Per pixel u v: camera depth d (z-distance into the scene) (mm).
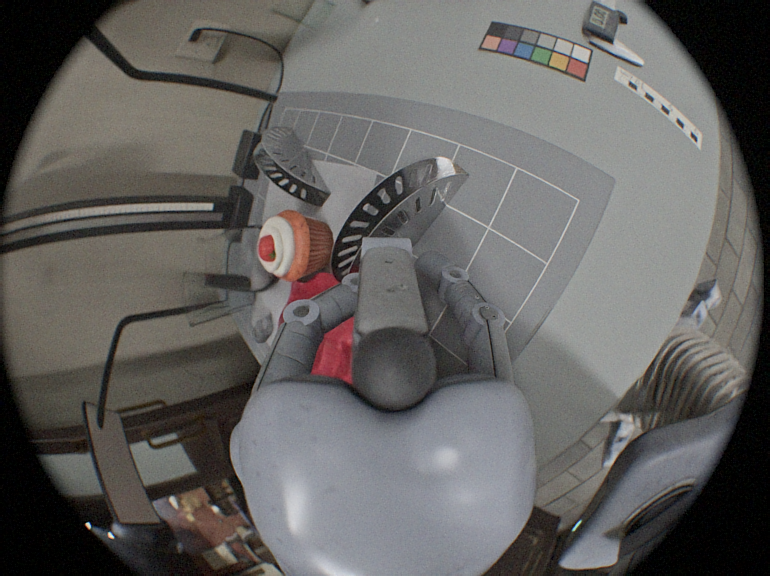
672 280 98
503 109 169
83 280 291
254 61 359
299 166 259
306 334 106
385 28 222
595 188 120
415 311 59
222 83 255
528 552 497
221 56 300
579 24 88
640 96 82
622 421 377
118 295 392
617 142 113
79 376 311
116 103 191
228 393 536
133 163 300
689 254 83
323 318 117
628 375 125
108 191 279
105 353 392
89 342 338
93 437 137
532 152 144
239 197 369
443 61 191
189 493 3801
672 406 193
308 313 114
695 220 74
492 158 164
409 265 78
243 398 555
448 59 187
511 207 161
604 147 122
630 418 360
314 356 106
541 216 149
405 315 57
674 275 96
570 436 155
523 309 163
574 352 158
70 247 236
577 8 77
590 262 146
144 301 463
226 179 496
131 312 439
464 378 51
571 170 129
